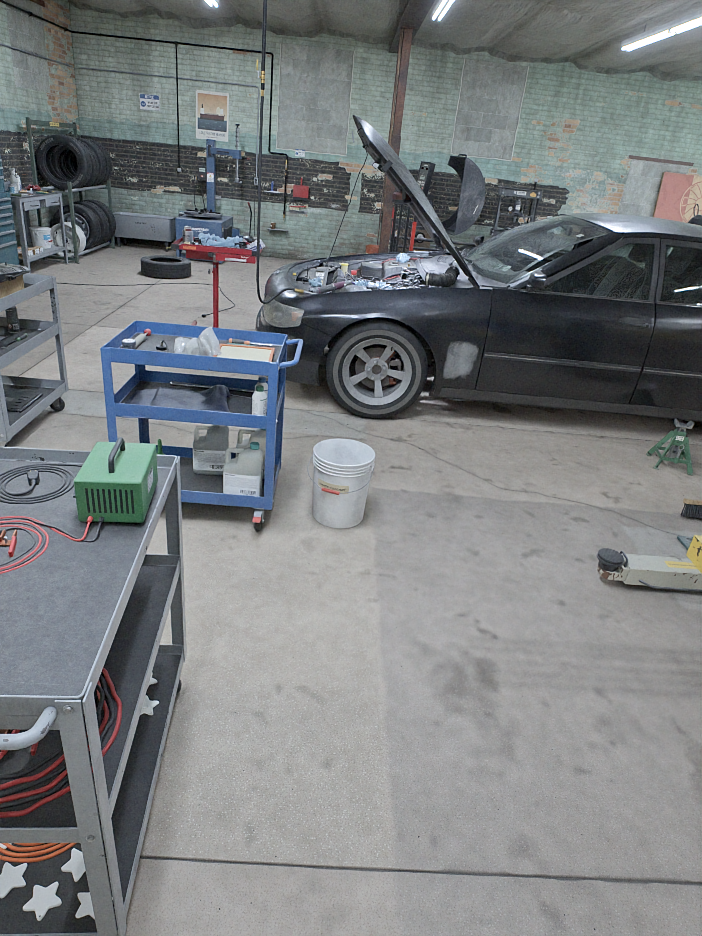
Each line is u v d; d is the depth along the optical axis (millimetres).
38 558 1319
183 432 3904
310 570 2756
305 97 9249
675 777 1966
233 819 1706
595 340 4088
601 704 2214
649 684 2325
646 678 2353
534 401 4340
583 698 2232
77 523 1449
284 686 2149
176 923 1463
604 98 9272
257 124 9388
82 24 8801
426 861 1654
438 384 4240
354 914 1520
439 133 9482
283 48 8961
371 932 1487
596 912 1576
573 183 9813
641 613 2708
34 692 1008
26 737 893
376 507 3306
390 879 1603
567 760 1986
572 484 3783
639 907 1597
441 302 4012
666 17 6329
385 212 8059
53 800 1194
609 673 2358
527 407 4942
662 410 4364
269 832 1684
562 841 1740
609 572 2812
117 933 1278
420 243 9437
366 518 3196
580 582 2873
